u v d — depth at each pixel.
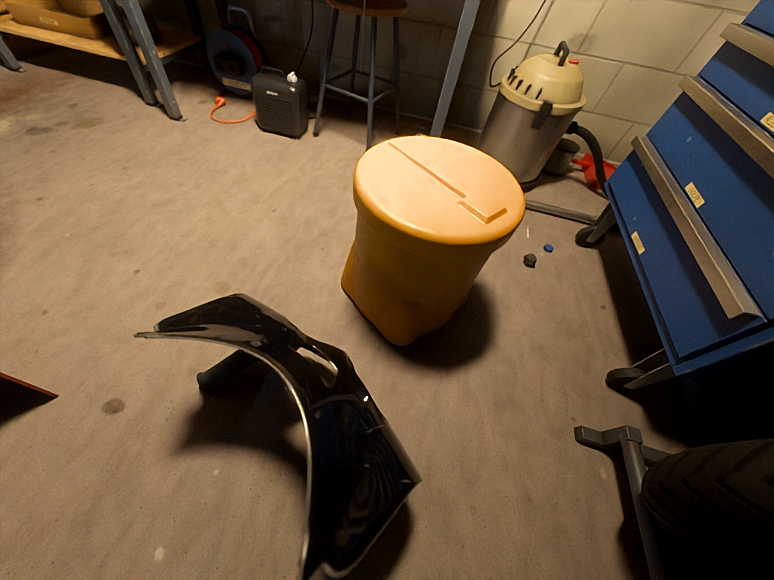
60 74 1.539
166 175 1.134
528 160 1.168
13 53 1.562
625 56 1.235
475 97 1.494
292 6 1.422
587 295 0.978
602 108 1.386
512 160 1.179
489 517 0.594
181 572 0.506
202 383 0.644
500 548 0.567
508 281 0.981
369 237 0.613
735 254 0.534
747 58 0.617
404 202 0.540
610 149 1.501
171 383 0.687
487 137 1.212
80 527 0.527
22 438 0.597
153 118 1.371
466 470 0.640
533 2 1.192
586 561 0.568
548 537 0.584
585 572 0.558
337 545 0.332
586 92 1.358
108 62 1.682
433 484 0.619
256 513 0.563
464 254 0.525
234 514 0.558
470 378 0.766
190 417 0.649
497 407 0.728
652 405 0.770
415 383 0.744
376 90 1.597
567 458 0.674
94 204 1.005
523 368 0.797
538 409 0.735
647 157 0.784
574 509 0.617
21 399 0.637
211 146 1.281
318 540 0.318
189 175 1.148
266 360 0.431
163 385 0.683
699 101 0.673
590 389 0.780
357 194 0.567
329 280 0.910
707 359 0.541
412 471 0.451
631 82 1.290
